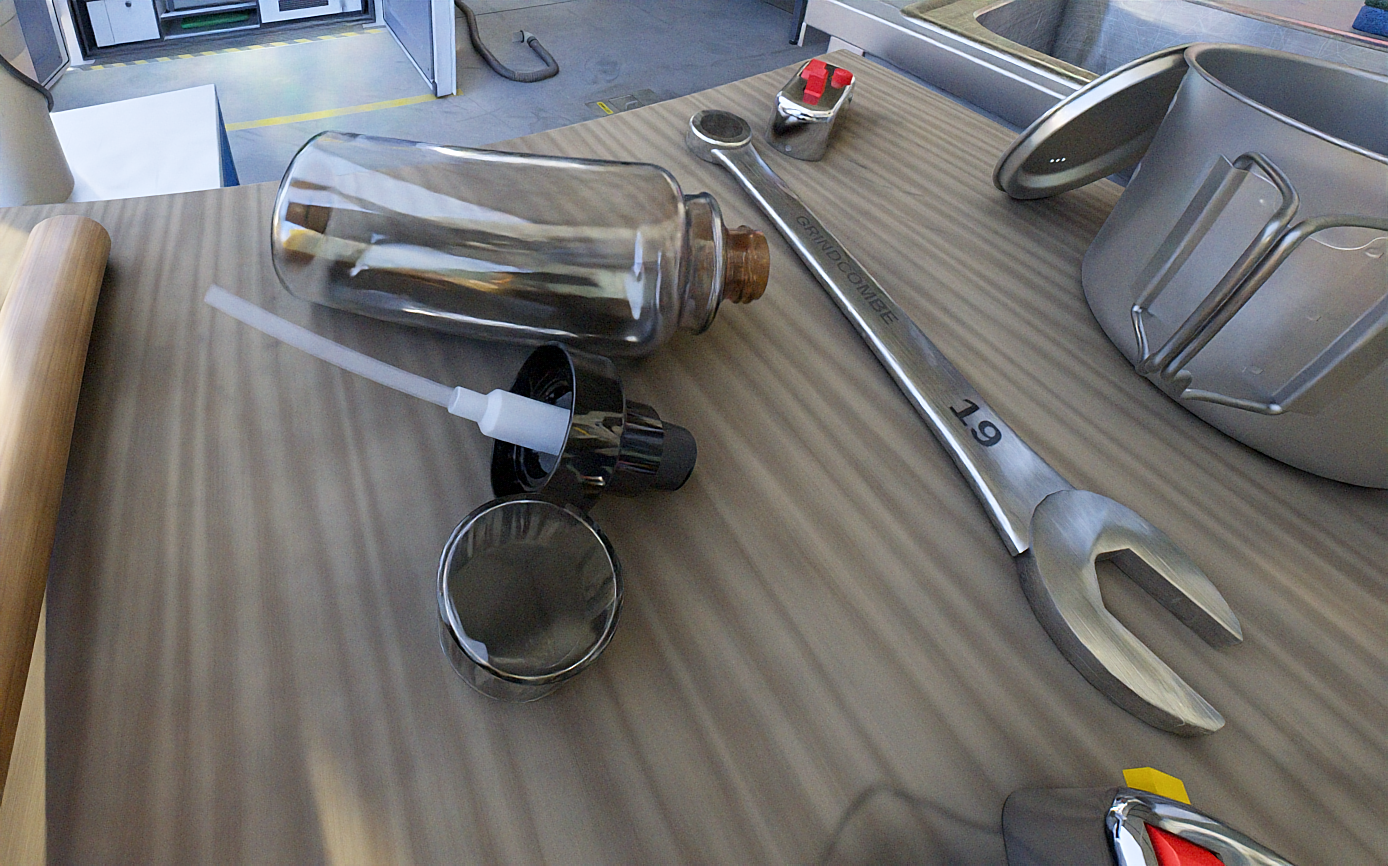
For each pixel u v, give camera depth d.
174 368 0.137
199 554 0.085
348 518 0.095
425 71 2.009
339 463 0.110
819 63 0.231
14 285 0.135
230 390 0.131
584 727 0.050
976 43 0.235
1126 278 0.079
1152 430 0.057
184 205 0.215
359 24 2.745
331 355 0.144
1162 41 0.262
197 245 0.191
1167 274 0.066
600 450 0.080
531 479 0.091
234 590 0.078
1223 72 0.076
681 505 0.088
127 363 0.137
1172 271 0.065
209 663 0.063
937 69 0.251
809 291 0.139
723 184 0.199
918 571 0.057
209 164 0.457
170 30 2.785
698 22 2.435
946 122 0.204
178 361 0.140
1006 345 0.095
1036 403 0.077
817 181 0.188
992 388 0.086
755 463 0.093
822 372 0.110
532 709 0.054
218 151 0.478
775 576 0.067
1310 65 0.058
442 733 0.052
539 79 2.015
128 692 0.055
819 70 0.207
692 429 0.106
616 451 0.080
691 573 0.073
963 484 0.068
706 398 0.114
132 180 0.432
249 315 0.159
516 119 1.785
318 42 2.544
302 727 0.053
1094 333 0.085
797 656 0.052
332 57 2.372
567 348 0.103
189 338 0.148
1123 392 0.068
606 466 0.079
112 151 0.476
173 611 0.072
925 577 0.056
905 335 0.106
